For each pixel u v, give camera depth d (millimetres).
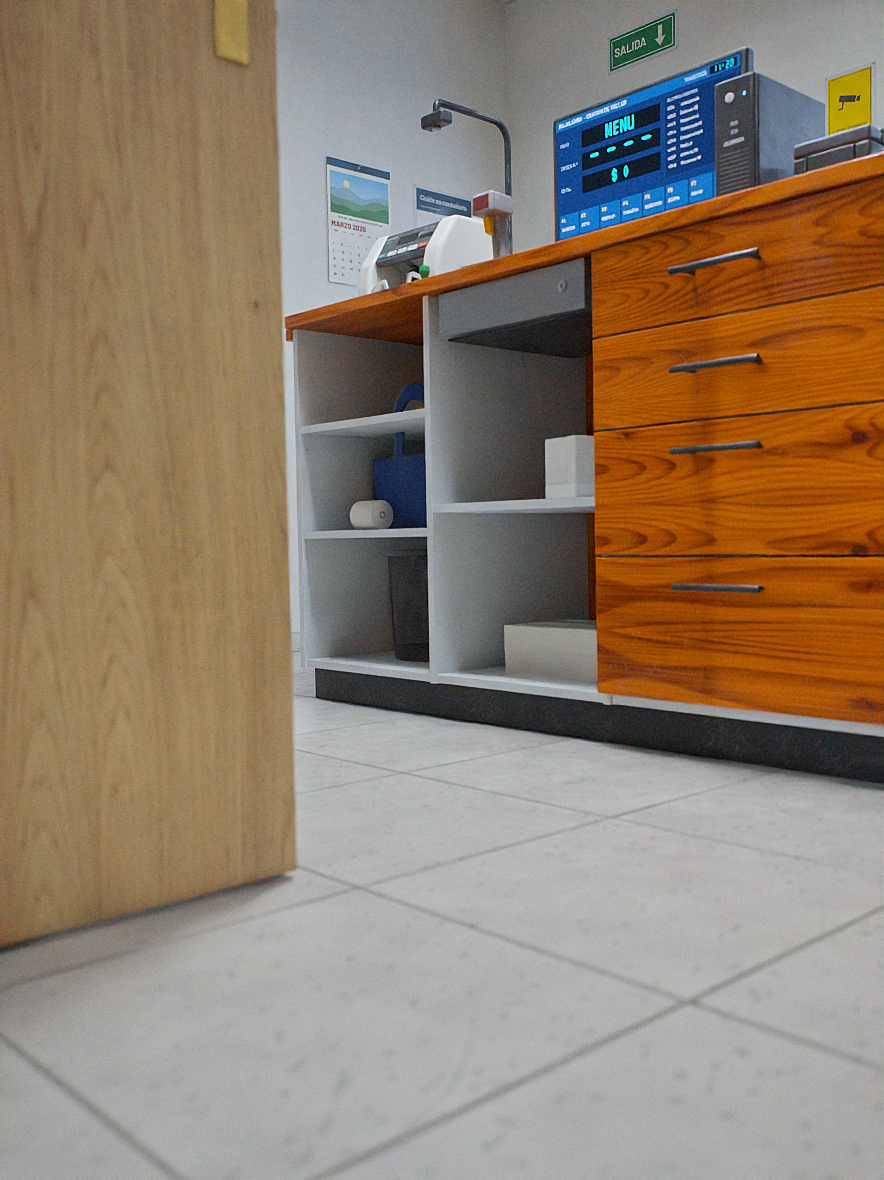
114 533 1181
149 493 1207
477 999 980
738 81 2054
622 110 2455
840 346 1736
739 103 2055
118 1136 765
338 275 4178
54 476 1137
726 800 1691
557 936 1130
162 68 1207
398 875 1346
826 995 974
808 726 1832
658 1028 915
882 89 3562
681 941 1110
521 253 2209
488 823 1582
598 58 4385
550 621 2581
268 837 1317
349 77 4200
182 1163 730
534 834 1519
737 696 1898
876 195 1683
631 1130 759
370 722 2477
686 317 1940
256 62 1284
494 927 1160
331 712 2631
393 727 2405
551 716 2286
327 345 2876
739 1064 851
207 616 1257
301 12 4051
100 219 1164
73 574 1152
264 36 1291
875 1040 886
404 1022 936
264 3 1290
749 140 2043
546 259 2163
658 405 1991
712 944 1100
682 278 1942
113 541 1180
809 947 1087
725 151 2081
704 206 1898
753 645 1872
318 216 4119
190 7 1227
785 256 1797
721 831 1516
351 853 1444
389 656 2891
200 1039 911
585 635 2338
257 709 1303
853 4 3620
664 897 1245
